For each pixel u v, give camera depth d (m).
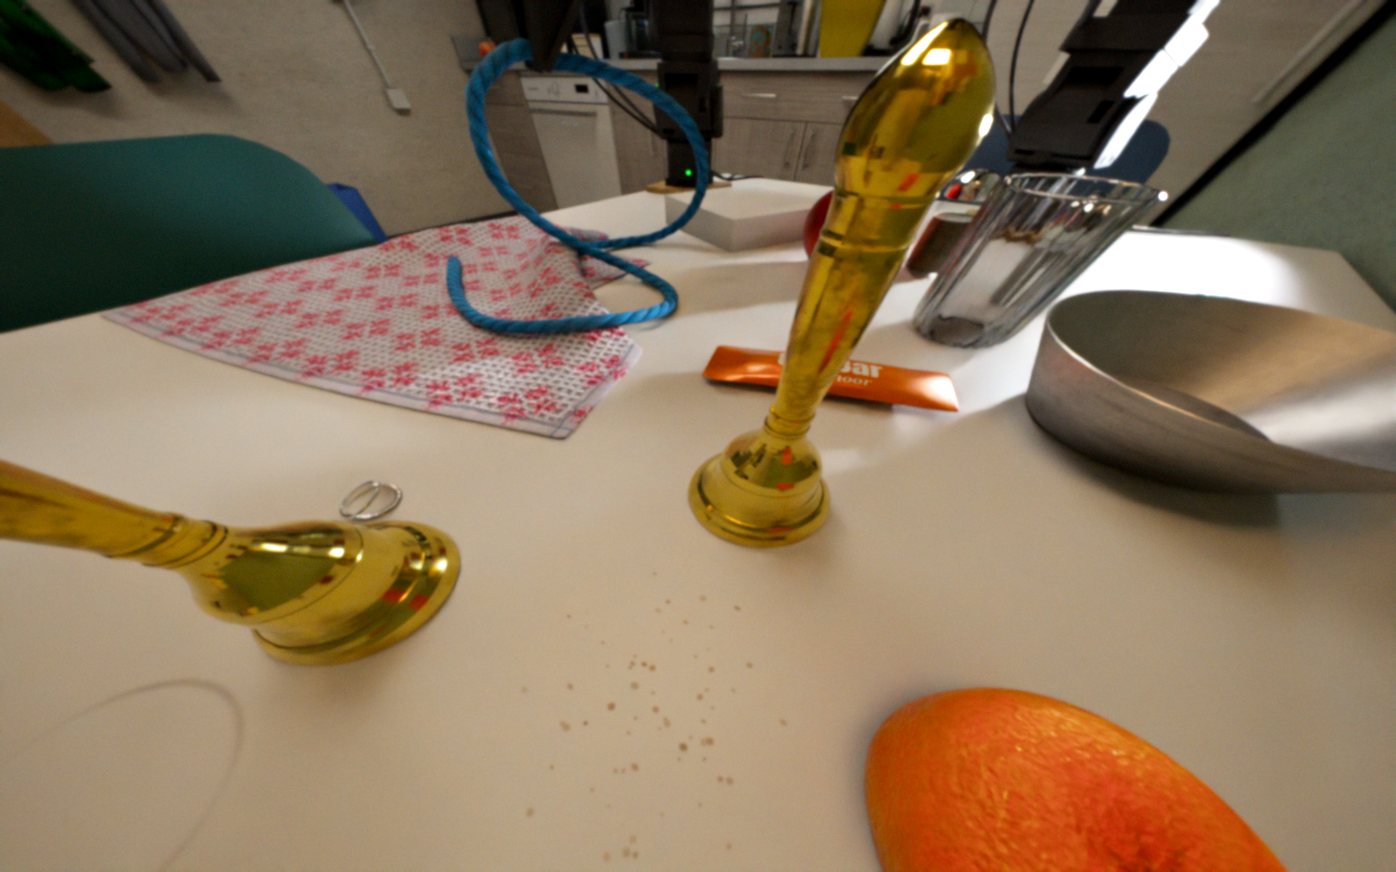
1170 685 0.108
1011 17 0.901
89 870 0.083
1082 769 0.064
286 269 0.326
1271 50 0.762
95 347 0.238
